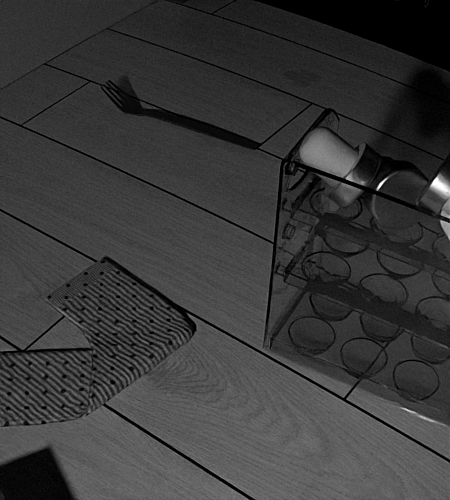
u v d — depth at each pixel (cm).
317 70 103.6
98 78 104.0
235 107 98.1
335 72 103.3
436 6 192.8
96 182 89.6
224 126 95.5
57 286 79.5
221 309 76.5
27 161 92.8
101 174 90.4
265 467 65.4
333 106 97.9
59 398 70.3
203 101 99.3
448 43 196.3
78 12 107.1
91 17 109.6
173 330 73.9
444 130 94.3
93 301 77.3
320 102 98.5
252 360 72.5
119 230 84.2
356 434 66.8
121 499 64.2
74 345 74.6
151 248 82.3
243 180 88.7
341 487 63.7
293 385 70.5
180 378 71.6
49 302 77.8
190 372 71.9
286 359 72.3
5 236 84.6
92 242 83.3
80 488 65.0
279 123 95.6
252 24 112.6
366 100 98.7
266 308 76.3
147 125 96.3
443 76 102.7
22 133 96.6
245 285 78.4
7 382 71.7
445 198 52.3
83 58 107.7
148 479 65.3
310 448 66.3
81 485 65.2
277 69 103.9
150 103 99.4
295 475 64.7
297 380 70.8
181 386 71.0
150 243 82.7
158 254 81.7
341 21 212.8
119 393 70.9
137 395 70.6
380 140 93.0
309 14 222.3
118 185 89.0
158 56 107.1
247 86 101.3
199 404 69.7
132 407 69.9
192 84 102.0
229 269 79.8
